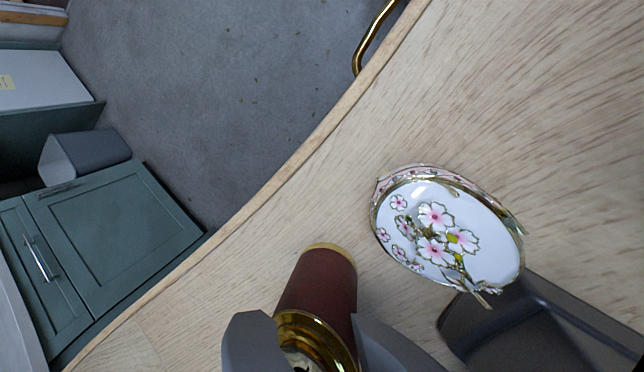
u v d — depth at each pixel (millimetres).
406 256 139
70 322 672
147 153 1522
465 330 152
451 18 170
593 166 138
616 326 131
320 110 1036
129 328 356
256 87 1187
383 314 188
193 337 291
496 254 123
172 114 1429
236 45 1240
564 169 143
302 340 138
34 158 1540
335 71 1007
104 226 1008
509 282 123
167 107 1447
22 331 593
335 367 130
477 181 160
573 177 141
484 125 159
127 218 1092
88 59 1804
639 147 132
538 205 147
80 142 1413
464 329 152
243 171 1210
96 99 1759
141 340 342
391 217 149
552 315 128
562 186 143
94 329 693
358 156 206
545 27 146
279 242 240
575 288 143
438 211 122
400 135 189
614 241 136
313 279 173
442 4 173
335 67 1007
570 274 143
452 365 168
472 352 148
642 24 132
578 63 140
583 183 140
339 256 196
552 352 123
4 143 1301
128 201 1171
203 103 1330
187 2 1384
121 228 1037
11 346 617
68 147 1337
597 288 139
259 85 1179
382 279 189
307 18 1068
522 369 129
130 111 1592
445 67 172
